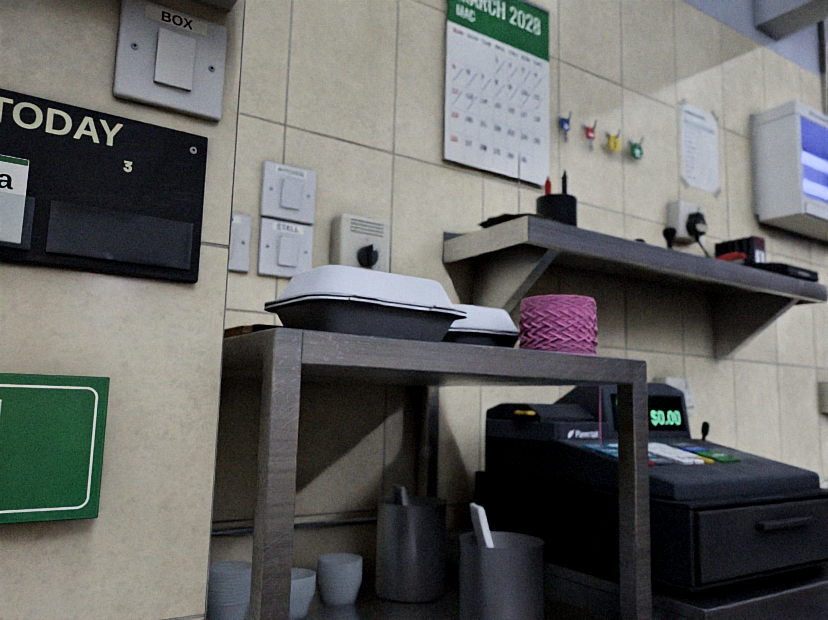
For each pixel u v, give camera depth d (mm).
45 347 492
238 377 905
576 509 912
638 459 760
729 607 744
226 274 572
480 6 1295
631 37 1566
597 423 1025
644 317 1491
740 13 1845
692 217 1547
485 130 1269
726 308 1603
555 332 758
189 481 538
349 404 1070
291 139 1060
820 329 1913
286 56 1070
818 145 1779
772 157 1753
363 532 1061
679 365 1543
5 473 449
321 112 1095
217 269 568
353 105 1130
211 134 576
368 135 1140
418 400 1142
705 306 1621
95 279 515
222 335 564
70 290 505
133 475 516
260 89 1040
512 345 870
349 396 1071
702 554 765
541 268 1105
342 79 1123
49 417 467
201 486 543
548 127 1364
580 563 922
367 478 1074
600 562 871
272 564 517
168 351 539
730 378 1648
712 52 1749
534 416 1012
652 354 1494
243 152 1014
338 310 602
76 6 527
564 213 1209
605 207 1456
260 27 1050
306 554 1005
